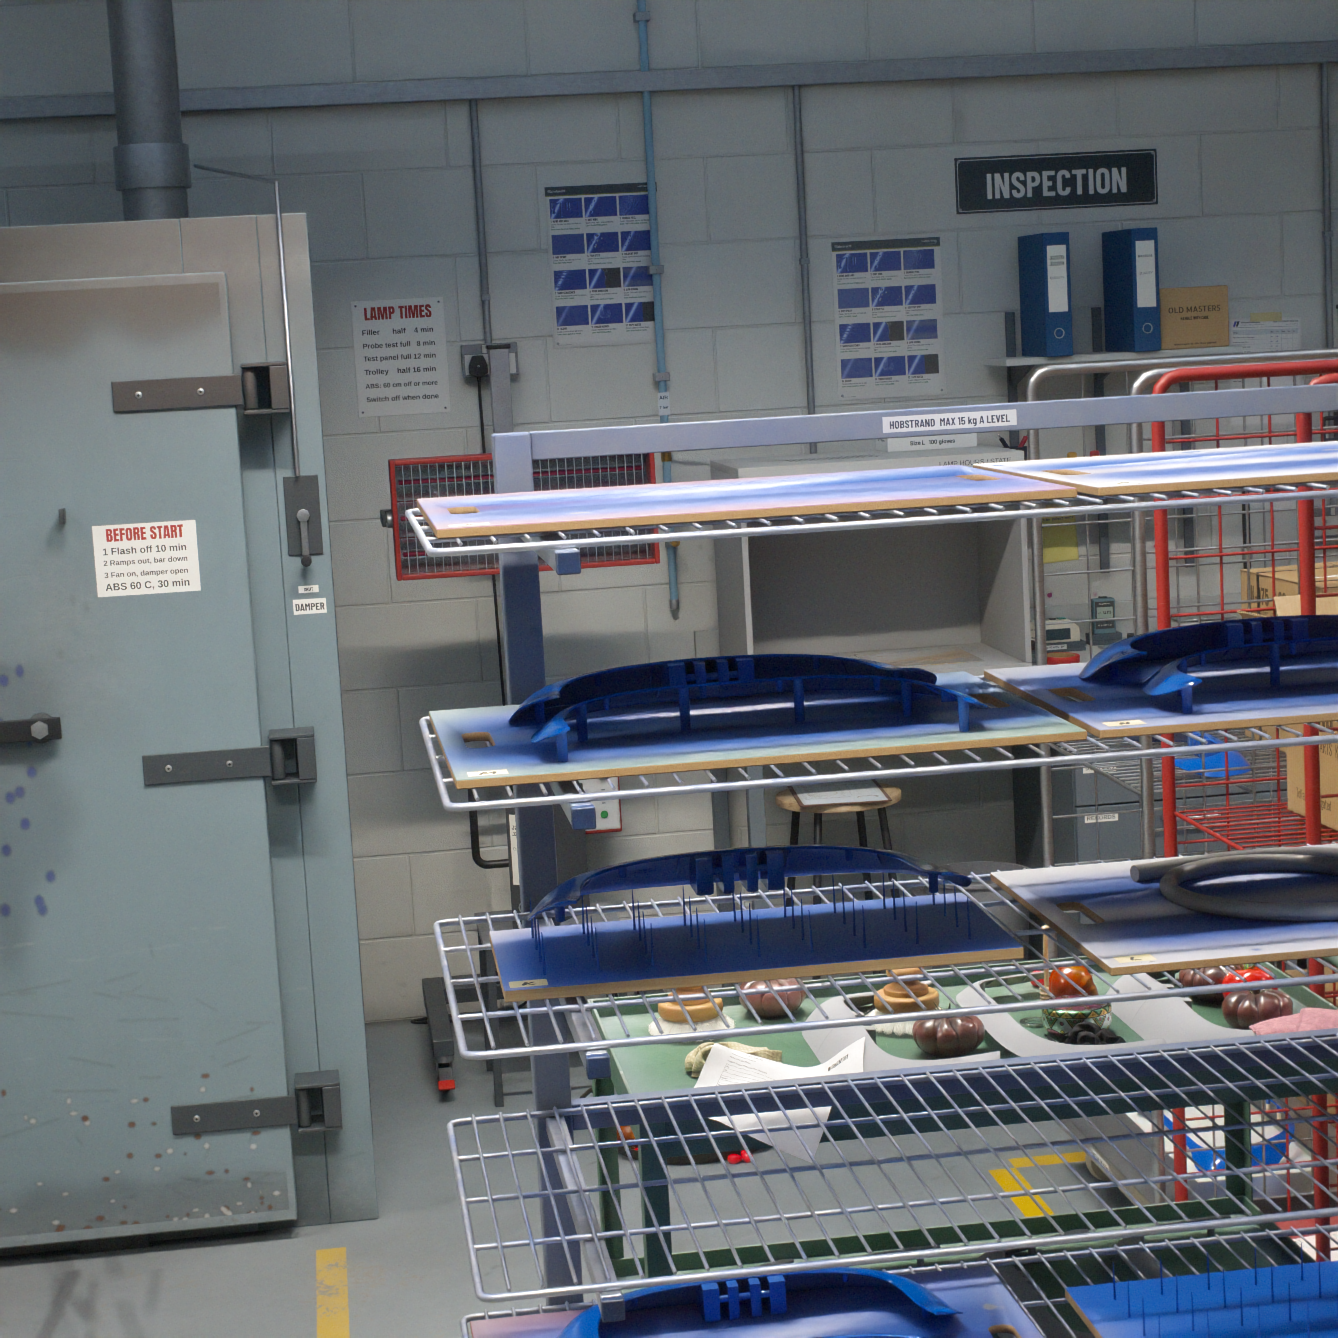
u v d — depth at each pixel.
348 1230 5.425
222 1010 5.295
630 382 6.943
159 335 5.115
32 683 5.163
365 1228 5.432
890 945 2.550
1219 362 5.328
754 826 6.428
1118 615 7.160
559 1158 2.741
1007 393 7.087
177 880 5.250
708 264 6.933
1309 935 2.512
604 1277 2.391
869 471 2.774
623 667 2.705
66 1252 5.385
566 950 2.602
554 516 2.372
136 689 5.192
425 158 6.799
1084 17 6.991
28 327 5.079
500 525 2.306
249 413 5.147
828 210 6.960
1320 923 2.556
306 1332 4.881
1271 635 2.789
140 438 5.134
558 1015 2.882
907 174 6.977
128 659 5.183
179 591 5.180
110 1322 4.985
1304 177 7.127
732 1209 5.425
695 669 2.704
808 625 6.931
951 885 6.701
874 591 6.944
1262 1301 2.770
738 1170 5.670
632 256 6.900
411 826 7.008
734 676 2.715
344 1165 5.459
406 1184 5.698
